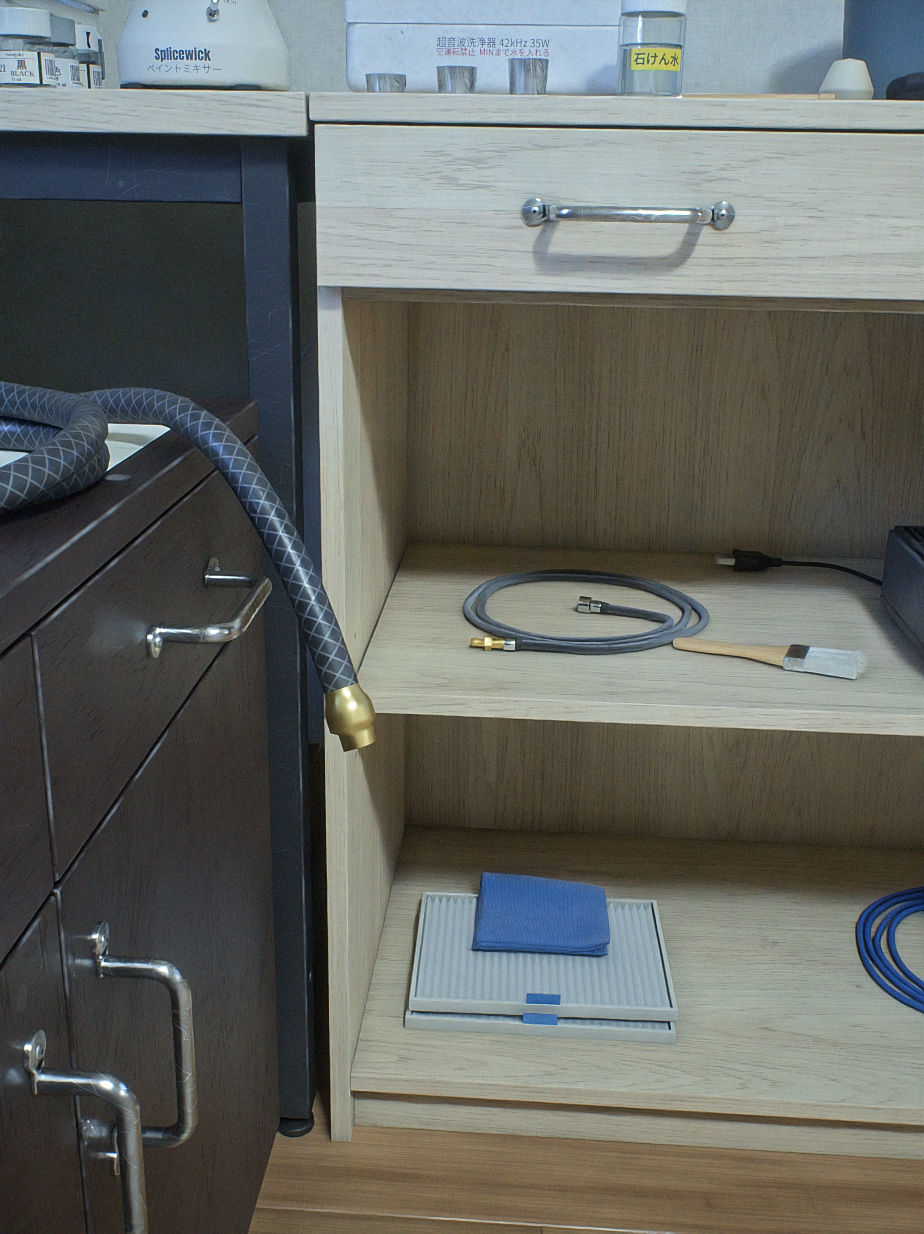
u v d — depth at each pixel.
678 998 1.116
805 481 1.258
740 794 1.369
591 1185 0.996
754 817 1.377
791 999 1.118
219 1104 0.776
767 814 1.374
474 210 0.784
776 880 1.308
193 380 1.355
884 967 1.155
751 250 0.780
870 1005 1.111
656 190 0.773
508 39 0.859
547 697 0.919
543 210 0.779
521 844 1.369
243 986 0.831
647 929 1.186
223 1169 0.793
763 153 0.763
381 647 1.010
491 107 0.765
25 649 0.451
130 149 0.810
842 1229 0.959
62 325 1.346
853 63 0.843
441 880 1.296
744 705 0.911
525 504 1.285
